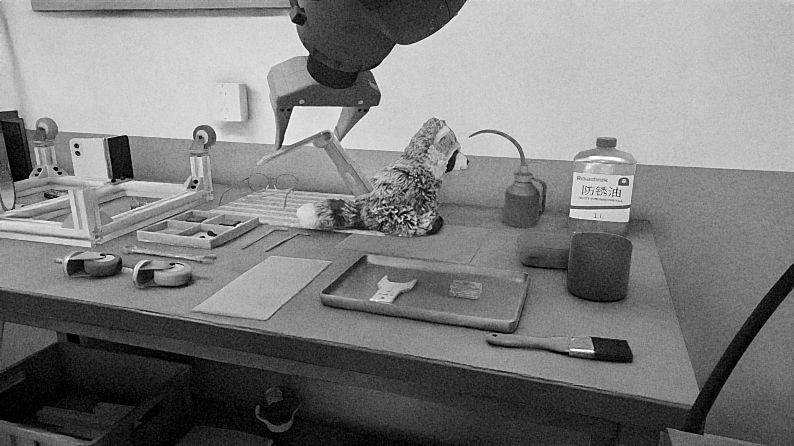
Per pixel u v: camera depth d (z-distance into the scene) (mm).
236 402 1673
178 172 1520
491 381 616
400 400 1486
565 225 1125
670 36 1072
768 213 1099
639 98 1116
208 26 1376
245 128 1418
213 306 760
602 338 660
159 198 1334
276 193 1269
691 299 1185
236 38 1360
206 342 733
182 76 1436
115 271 870
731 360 295
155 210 1144
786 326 1142
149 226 1054
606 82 1127
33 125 1637
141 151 1540
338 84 594
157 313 751
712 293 1169
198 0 1343
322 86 598
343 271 888
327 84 594
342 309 756
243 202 1281
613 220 1044
